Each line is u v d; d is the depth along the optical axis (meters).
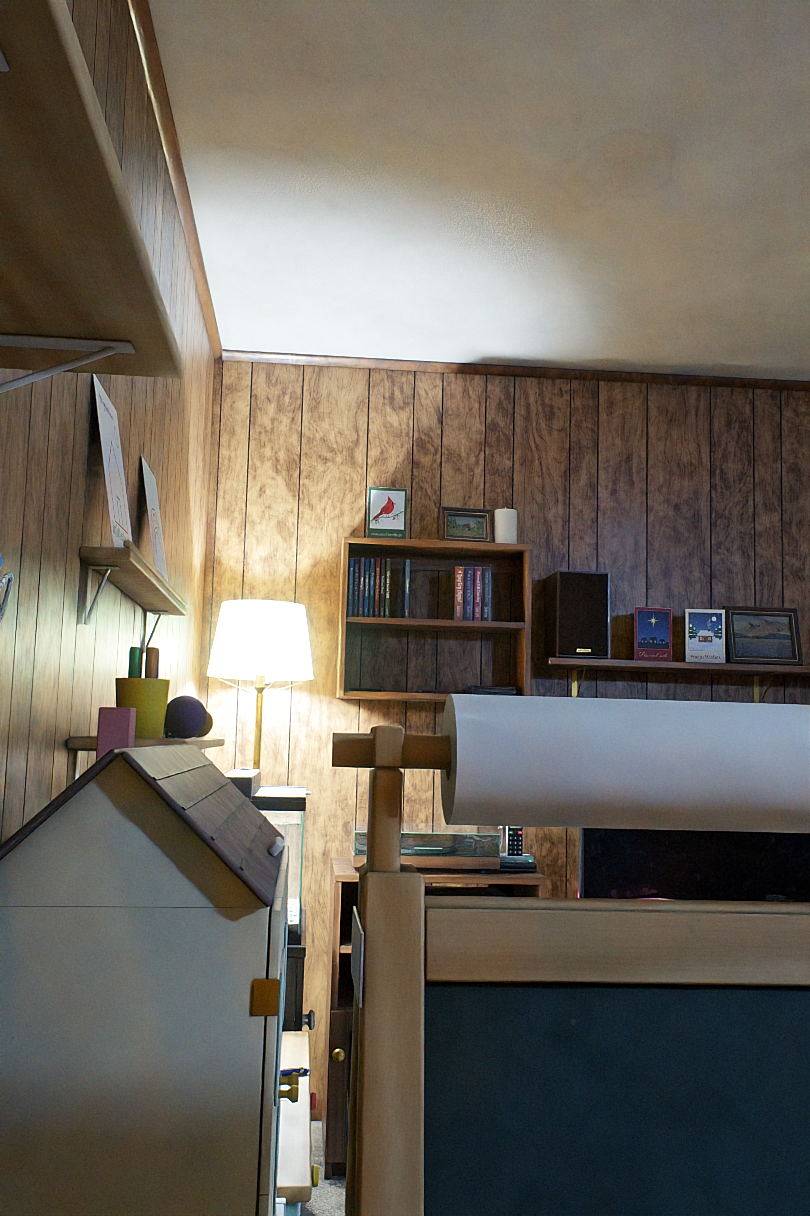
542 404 3.817
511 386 3.814
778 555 3.831
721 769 0.663
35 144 0.586
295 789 2.916
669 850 3.411
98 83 1.700
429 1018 0.636
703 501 3.829
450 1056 0.631
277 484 3.701
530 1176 0.617
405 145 2.409
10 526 1.283
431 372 3.794
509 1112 0.625
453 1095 0.625
